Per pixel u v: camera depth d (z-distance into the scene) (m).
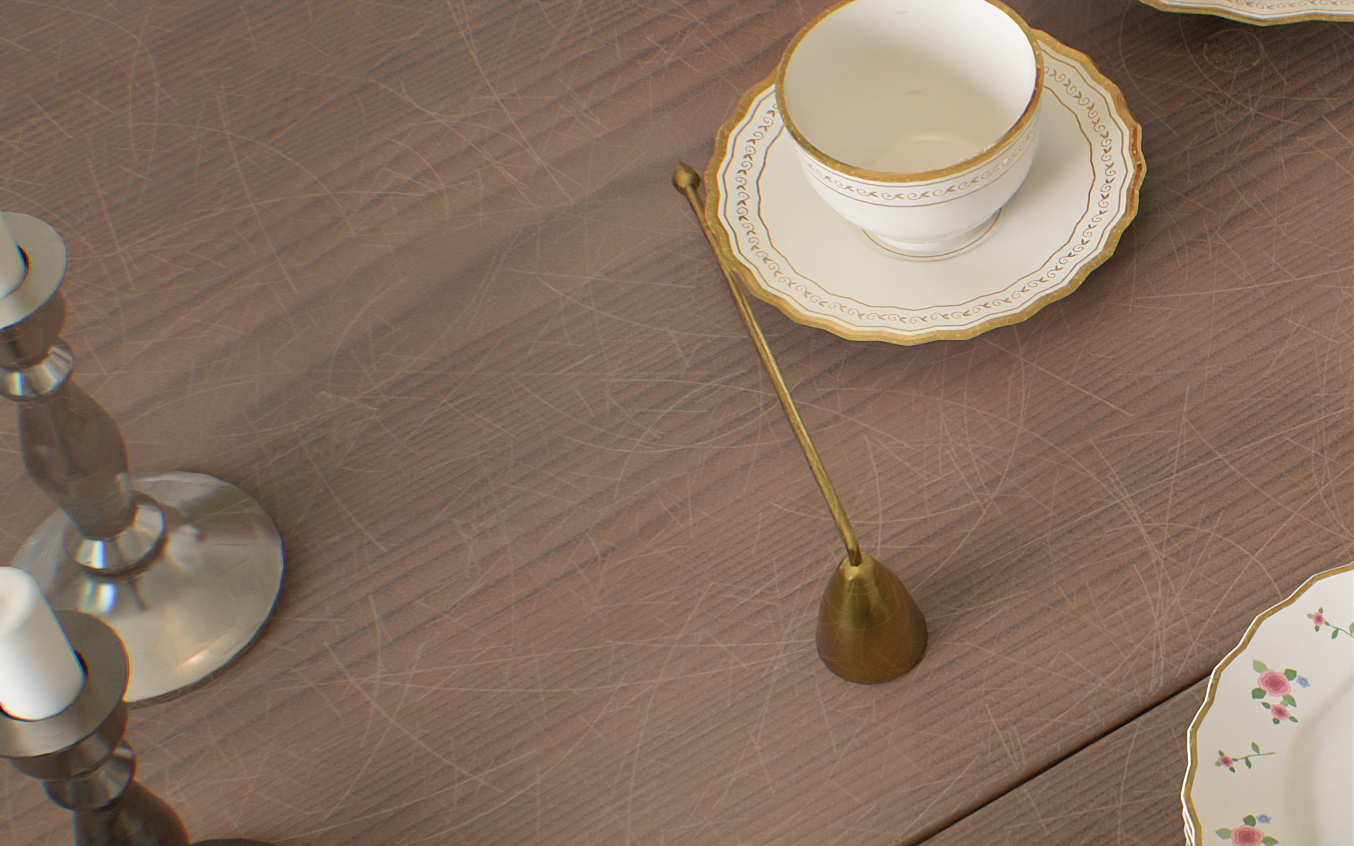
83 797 0.903
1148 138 1.190
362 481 1.110
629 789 1.037
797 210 1.156
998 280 1.133
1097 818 1.026
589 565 1.087
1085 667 1.058
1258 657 0.985
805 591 1.079
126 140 1.205
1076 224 1.145
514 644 1.070
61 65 1.228
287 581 1.087
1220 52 1.214
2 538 1.101
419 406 1.128
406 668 1.066
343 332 1.149
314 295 1.159
